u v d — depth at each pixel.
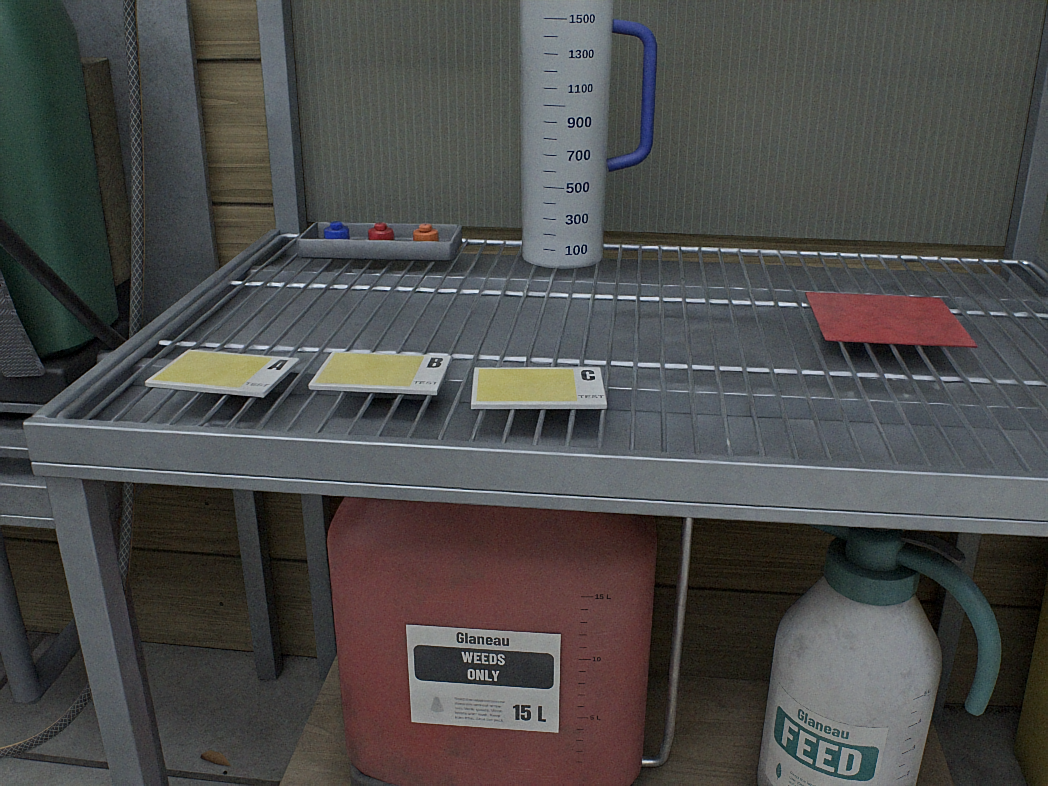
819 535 1.343
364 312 1.037
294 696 1.445
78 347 1.112
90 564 0.776
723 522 1.351
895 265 1.190
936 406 0.791
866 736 1.047
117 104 1.185
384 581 1.052
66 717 1.027
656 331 0.988
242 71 1.189
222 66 1.189
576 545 1.025
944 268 1.184
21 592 1.541
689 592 1.401
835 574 1.052
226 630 1.523
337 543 1.066
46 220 1.034
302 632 1.507
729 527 1.353
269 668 1.469
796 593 1.384
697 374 0.891
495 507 1.031
